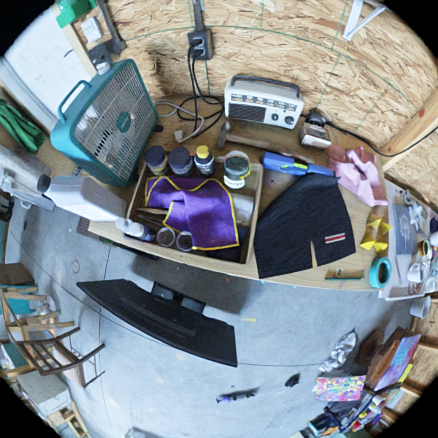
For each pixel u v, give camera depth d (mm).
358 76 280
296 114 446
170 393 1005
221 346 754
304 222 446
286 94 406
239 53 371
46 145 925
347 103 405
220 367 1088
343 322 1103
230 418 886
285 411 864
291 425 760
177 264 1321
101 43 274
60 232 1443
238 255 425
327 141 447
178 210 444
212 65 435
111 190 506
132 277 1307
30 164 790
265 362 1078
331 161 469
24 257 1391
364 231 432
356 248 422
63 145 243
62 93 594
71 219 1471
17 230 1515
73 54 340
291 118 457
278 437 689
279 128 531
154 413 900
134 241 427
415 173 471
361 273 401
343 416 601
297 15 181
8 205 1573
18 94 323
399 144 371
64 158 1210
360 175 468
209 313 1218
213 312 1219
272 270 424
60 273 1327
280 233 445
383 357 534
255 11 207
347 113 446
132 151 505
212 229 441
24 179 765
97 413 767
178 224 456
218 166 498
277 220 451
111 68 262
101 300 705
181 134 522
